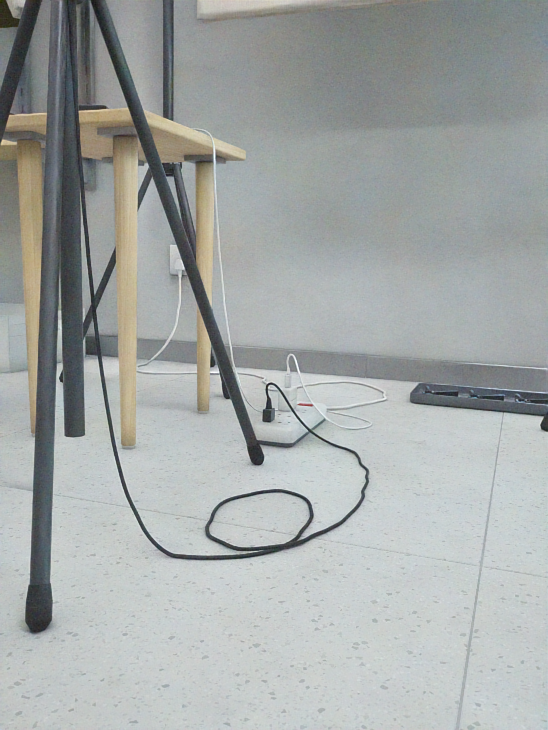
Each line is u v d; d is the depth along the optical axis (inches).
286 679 20.32
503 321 66.93
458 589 26.15
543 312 65.57
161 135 42.36
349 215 70.65
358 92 68.60
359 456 42.93
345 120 69.43
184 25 73.88
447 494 36.76
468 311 67.93
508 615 24.31
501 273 66.37
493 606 24.92
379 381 70.26
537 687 20.23
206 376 53.48
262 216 73.90
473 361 68.44
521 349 66.72
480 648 22.20
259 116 72.45
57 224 25.83
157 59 75.51
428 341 69.69
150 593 25.27
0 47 82.23
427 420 53.65
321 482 38.22
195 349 78.51
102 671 20.49
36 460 23.64
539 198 64.28
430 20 65.35
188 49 74.11
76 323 32.14
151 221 78.57
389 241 69.62
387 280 70.25
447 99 65.83
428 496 36.37
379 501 35.44
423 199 67.90
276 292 74.57
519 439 48.56
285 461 41.98
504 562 28.60
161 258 78.80
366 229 70.25
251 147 73.23
